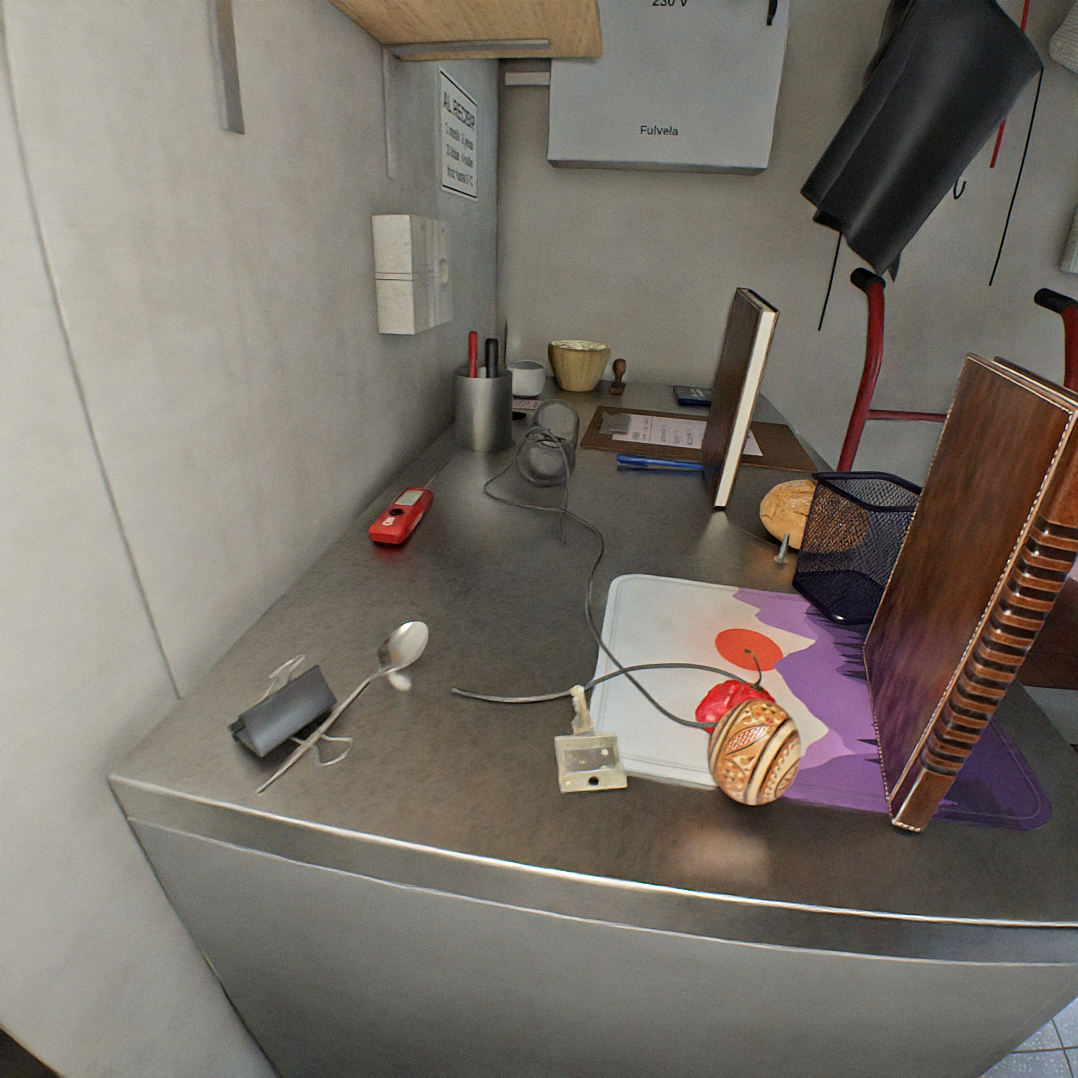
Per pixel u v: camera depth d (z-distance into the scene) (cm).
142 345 29.7
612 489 64.0
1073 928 21.0
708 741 30.9
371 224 55.7
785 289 106.0
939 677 24.4
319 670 31.7
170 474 33.0
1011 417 22.3
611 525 55.7
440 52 53.3
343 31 45.1
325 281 48.3
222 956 35.3
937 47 77.0
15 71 20.2
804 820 26.6
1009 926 21.4
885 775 28.1
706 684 35.1
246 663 35.8
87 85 23.7
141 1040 32.3
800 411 115.8
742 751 25.0
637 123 89.4
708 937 24.7
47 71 21.6
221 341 36.1
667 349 114.9
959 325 102.9
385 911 28.1
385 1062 39.7
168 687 34.3
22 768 24.5
